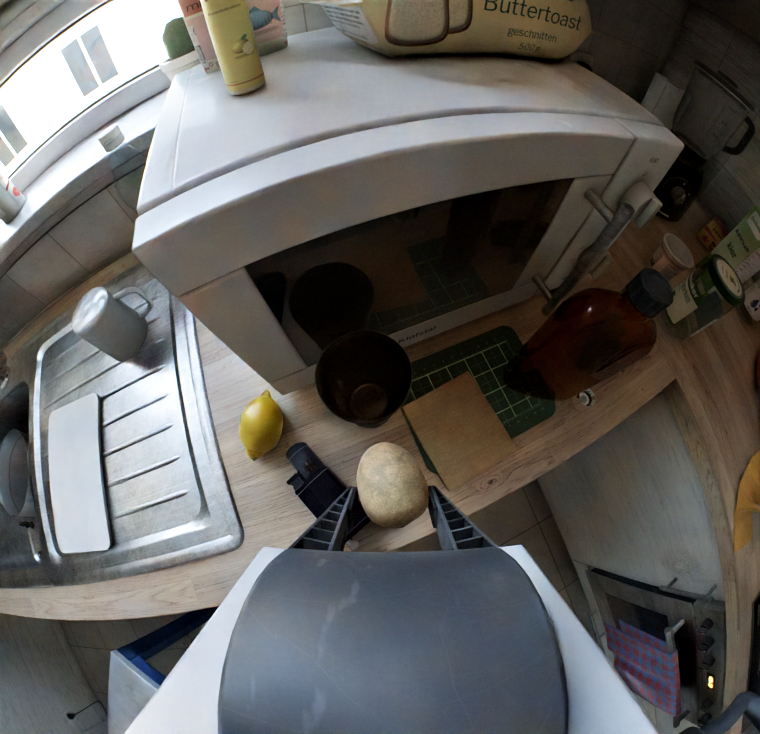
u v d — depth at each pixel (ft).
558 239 0.870
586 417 1.131
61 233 1.099
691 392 1.152
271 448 1.036
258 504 1.037
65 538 0.912
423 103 0.472
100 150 0.929
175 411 1.170
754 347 1.241
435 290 0.887
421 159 0.448
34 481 0.998
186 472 1.083
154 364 1.247
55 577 0.828
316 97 0.492
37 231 0.985
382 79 0.523
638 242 1.485
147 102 1.102
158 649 1.224
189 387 1.185
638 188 0.685
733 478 0.976
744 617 0.634
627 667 1.630
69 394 1.196
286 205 0.435
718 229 1.471
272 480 1.068
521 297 1.210
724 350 1.232
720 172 1.351
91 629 2.776
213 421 1.144
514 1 0.424
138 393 1.198
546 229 0.796
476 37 0.536
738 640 0.578
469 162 0.484
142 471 1.069
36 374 1.220
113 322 1.072
